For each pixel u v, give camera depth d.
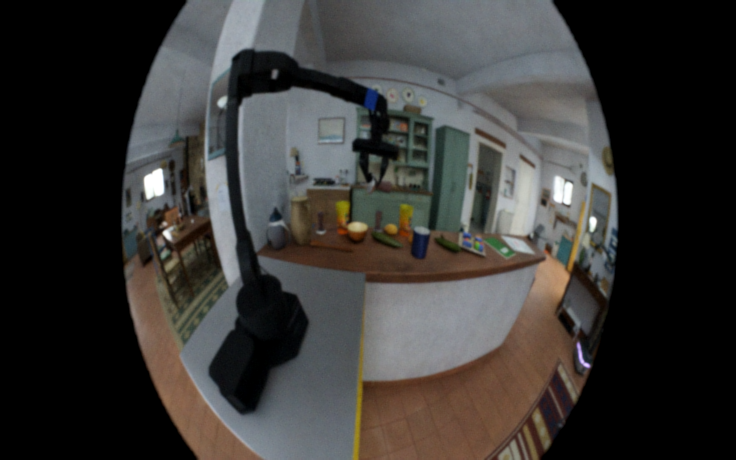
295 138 2.882
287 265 0.477
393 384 0.887
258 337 0.198
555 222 2.123
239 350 0.149
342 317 0.335
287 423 0.116
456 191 2.676
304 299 0.365
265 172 0.594
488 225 3.553
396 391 0.862
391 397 0.822
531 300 1.261
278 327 0.232
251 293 0.196
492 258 0.603
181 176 2.633
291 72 0.172
